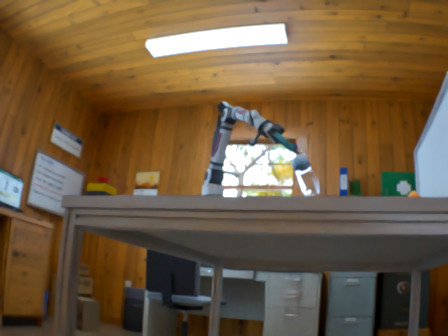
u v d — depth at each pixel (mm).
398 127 3623
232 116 1627
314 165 3709
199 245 1577
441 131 1533
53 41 2824
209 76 3552
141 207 875
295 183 3725
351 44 2855
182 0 2437
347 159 3655
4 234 2327
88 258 3988
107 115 4425
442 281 3173
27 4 2243
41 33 2673
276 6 2482
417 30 2512
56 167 3564
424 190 1938
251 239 1276
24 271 2480
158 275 2456
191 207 845
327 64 3202
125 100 4076
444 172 1515
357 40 2788
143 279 3787
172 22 2705
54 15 2456
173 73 3504
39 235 2682
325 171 3672
